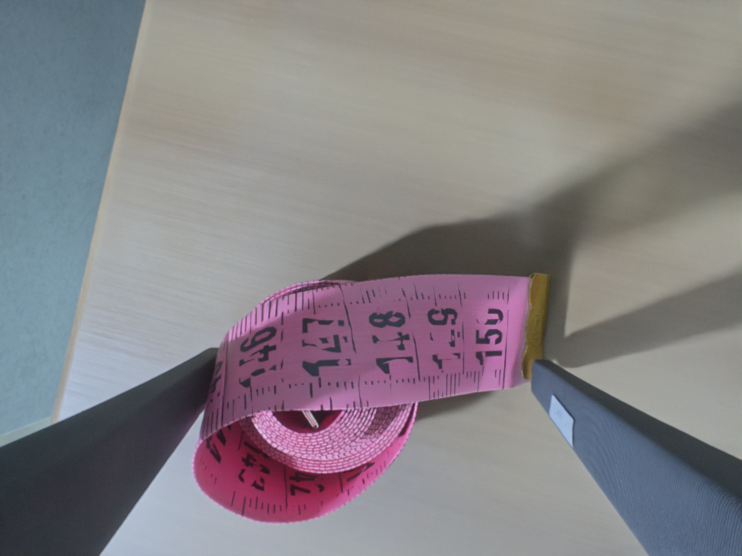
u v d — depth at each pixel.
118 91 0.294
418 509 0.131
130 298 0.137
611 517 0.127
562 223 0.127
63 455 0.058
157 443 0.081
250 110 0.133
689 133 0.124
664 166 0.124
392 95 0.130
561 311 0.127
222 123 0.134
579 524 0.127
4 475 0.052
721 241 0.124
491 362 0.112
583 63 0.126
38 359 0.283
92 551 0.063
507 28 0.127
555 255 0.127
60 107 0.255
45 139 0.250
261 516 0.104
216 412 0.092
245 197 0.133
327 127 0.131
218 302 0.135
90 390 0.138
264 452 0.117
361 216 0.131
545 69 0.126
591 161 0.126
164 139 0.135
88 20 0.258
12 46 0.220
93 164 0.288
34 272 0.265
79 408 0.138
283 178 0.133
